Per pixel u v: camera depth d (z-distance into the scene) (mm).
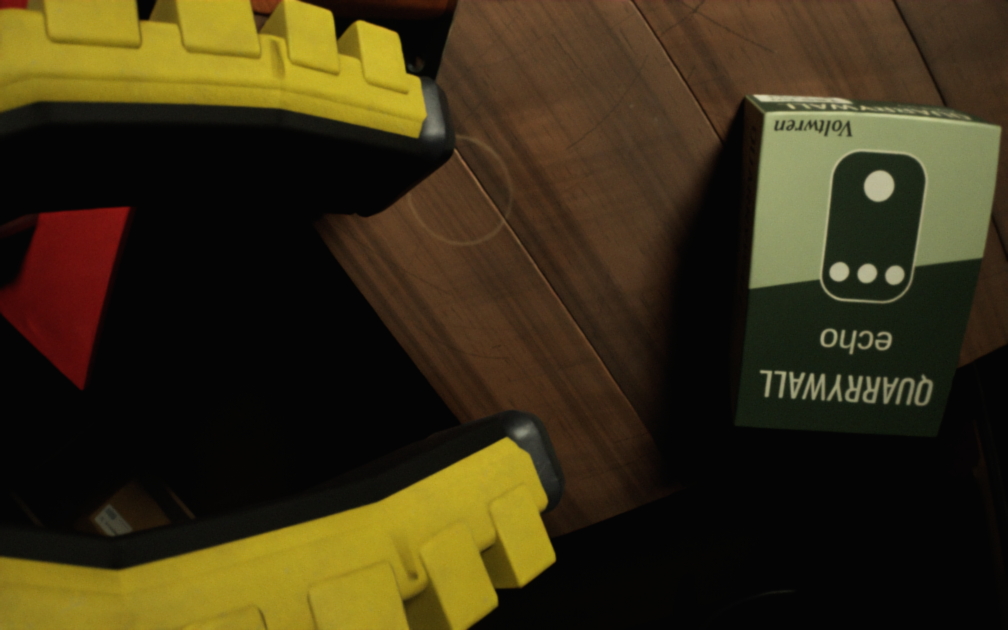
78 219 443
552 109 300
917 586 1249
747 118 258
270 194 81
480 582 66
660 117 289
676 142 292
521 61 294
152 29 57
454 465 71
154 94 56
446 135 83
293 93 68
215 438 1594
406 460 67
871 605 1302
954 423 602
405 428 1402
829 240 231
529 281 343
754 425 272
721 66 272
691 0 262
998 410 1037
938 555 1202
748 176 250
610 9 273
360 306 1293
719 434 354
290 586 52
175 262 1374
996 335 287
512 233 334
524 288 345
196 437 1615
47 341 518
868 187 218
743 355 260
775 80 268
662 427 361
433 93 84
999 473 580
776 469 1213
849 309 240
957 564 1199
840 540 1247
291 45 69
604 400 363
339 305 1305
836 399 257
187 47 59
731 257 309
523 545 71
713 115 282
